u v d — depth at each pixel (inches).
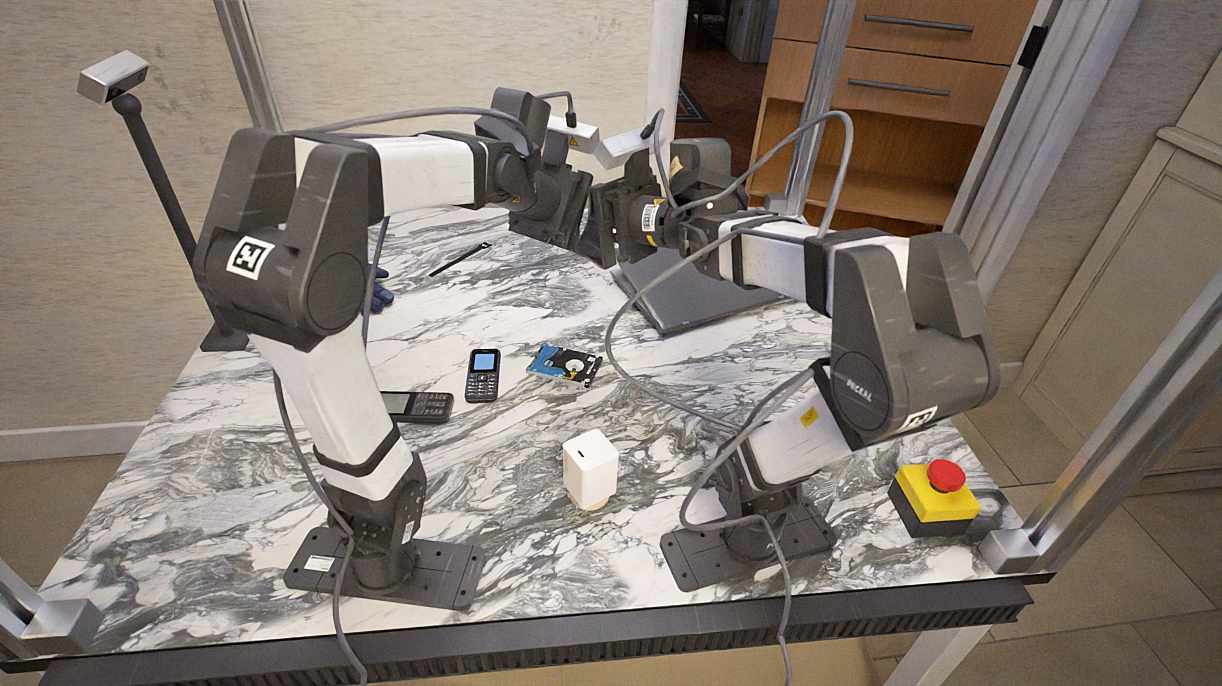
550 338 39.15
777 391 20.36
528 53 47.89
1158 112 59.89
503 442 32.21
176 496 28.59
